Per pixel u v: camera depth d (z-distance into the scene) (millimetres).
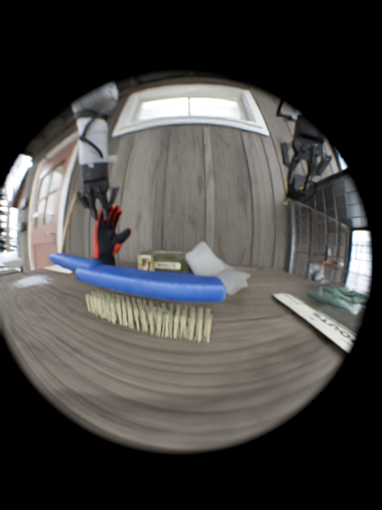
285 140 344
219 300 78
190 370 59
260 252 507
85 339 70
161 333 99
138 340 86
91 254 602
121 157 491
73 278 219
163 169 483
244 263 524
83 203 232
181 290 78
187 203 509
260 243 500
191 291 78
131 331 96
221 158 448
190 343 87
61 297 125
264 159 412
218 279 91
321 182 191
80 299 135
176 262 359
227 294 196
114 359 60
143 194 521
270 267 511
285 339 70
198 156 459
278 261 500
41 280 162
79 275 96
